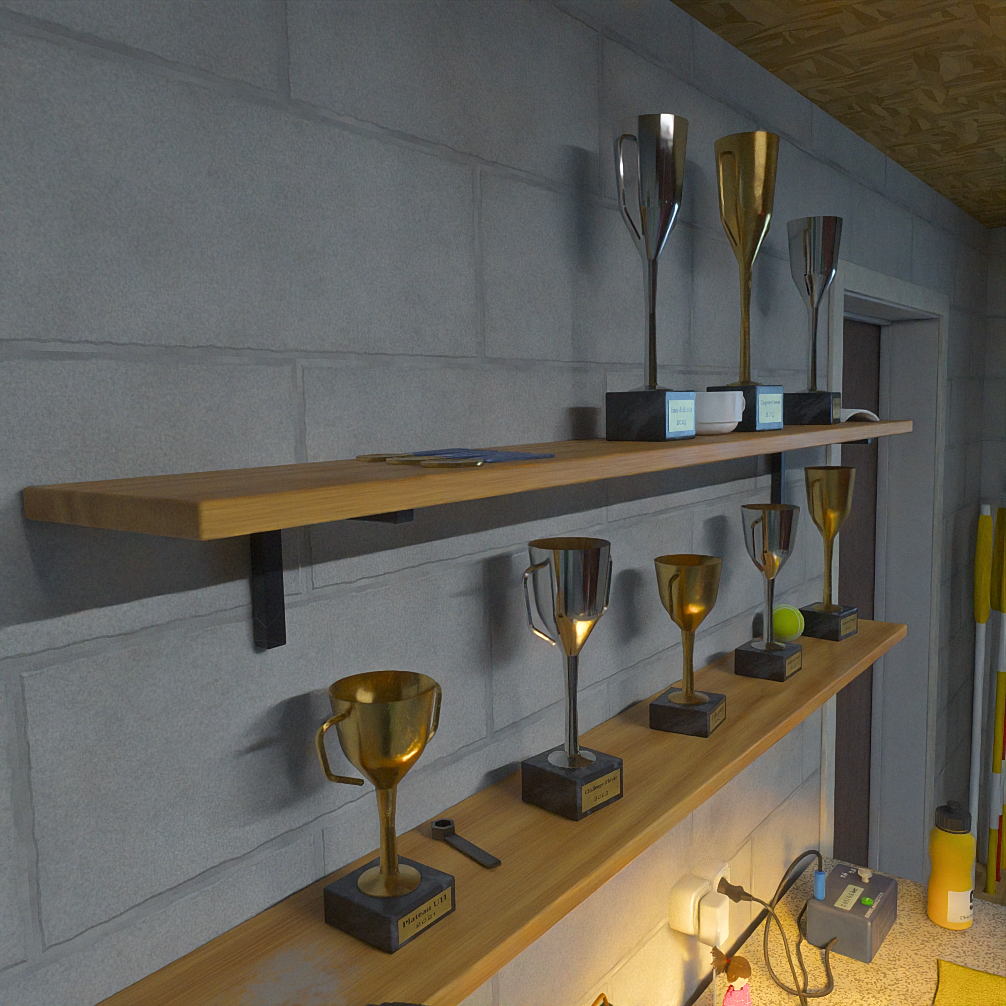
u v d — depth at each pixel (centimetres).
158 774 70.7
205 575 73.1
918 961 154.9
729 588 155.3
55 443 63.1
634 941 134.3
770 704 129.1
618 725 122.1
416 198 90.2
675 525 138.2
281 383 78.2
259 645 76.6
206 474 68.9
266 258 76.3
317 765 83.6
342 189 82.5
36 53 60.8
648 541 131.6
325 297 81.6
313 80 79.3
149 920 70.7
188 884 73.3
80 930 66.3
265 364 76.8
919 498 272.0
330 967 70.9
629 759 110.5
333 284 82.2
